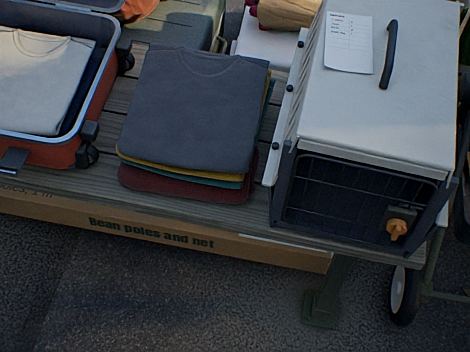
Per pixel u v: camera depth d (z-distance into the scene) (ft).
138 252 5.455
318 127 3.202
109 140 4.305
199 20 5.926
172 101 4.081
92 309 5.130
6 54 4.353
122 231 5.467
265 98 4.308
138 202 4.028
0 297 5.143
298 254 5.222
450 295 5.022
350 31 3.628
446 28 3.701
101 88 4.191
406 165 3.154
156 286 5.280
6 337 4.954
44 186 4.081
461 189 4.991
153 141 3.860
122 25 5.712
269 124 4.471
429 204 3.339
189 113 4.036
